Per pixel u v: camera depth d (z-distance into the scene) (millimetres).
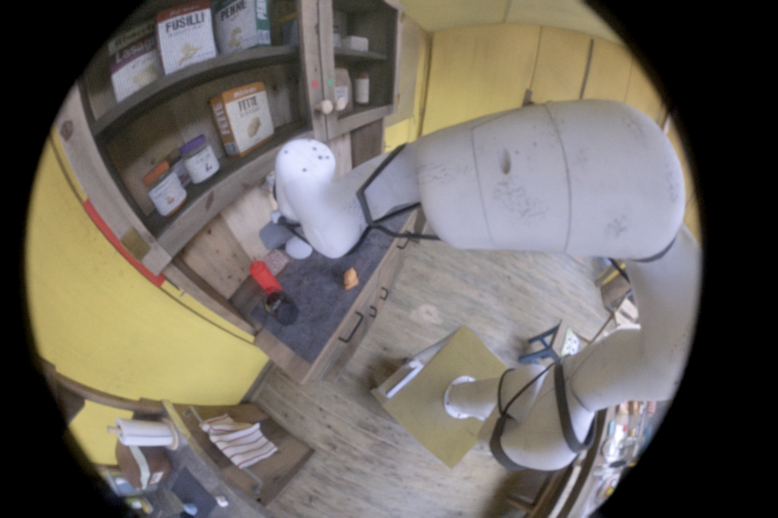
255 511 160
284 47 213
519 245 78
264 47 183
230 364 809
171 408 339
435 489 627
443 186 86
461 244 106
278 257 719
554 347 811
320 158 196
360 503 590
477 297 1568
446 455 308
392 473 757
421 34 893
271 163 334
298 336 557
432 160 87
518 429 118
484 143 64
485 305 1516
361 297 668
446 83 1374
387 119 1183
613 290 1141
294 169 183
